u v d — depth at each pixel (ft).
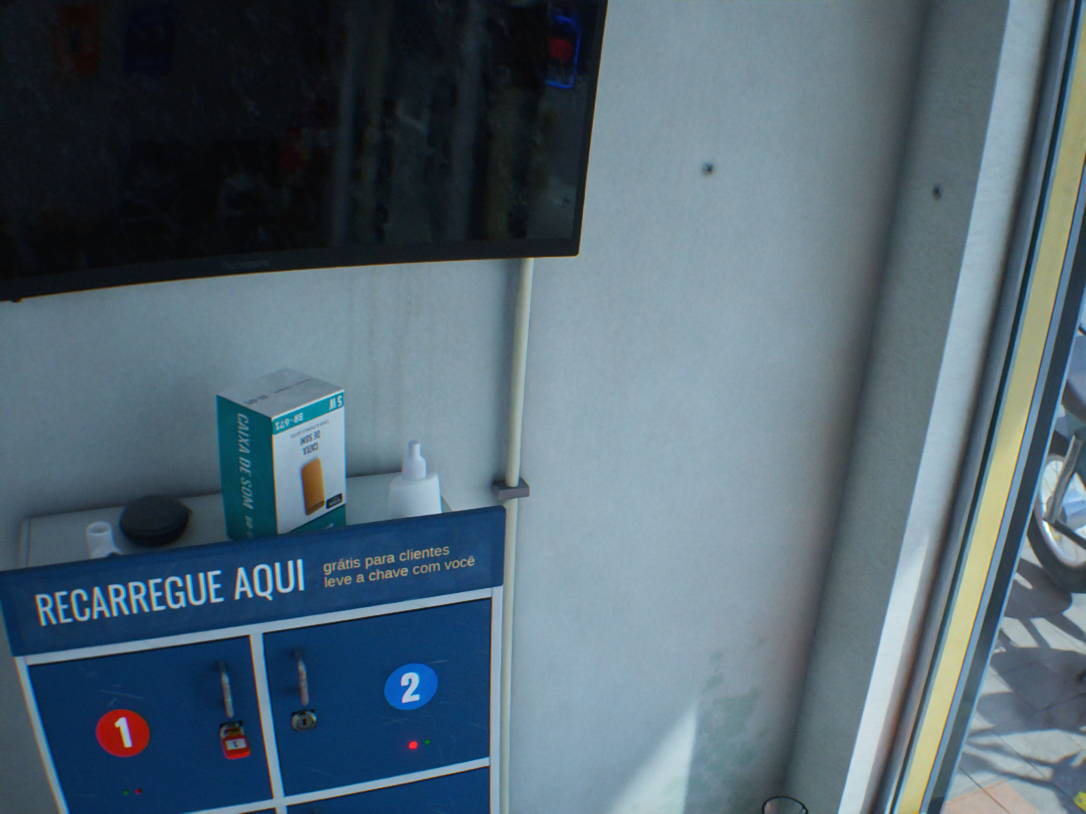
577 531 4.680
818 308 4.866
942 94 4.482
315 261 3.313
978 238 4.525
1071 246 4.857
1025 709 10.307
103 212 2.831
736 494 5.072
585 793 5.379
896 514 5.088
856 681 5.491
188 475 3.621
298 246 3.258
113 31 2.597
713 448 4.886
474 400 4.156
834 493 5.408
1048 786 9.242
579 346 4.307
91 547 2.978
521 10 3.312
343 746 3.372
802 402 5.049
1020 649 11.308
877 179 4.733
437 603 3.354
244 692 3.089
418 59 3.205
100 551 2.969
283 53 2.952
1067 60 4.292
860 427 5.246
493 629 3.513
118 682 2.825
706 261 4.453
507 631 4.606
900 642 5.391
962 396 4.877
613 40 3.816
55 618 2.622
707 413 4.786
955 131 4.450
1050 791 9.179
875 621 5.308
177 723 2.992
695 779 5.774
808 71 4.310
